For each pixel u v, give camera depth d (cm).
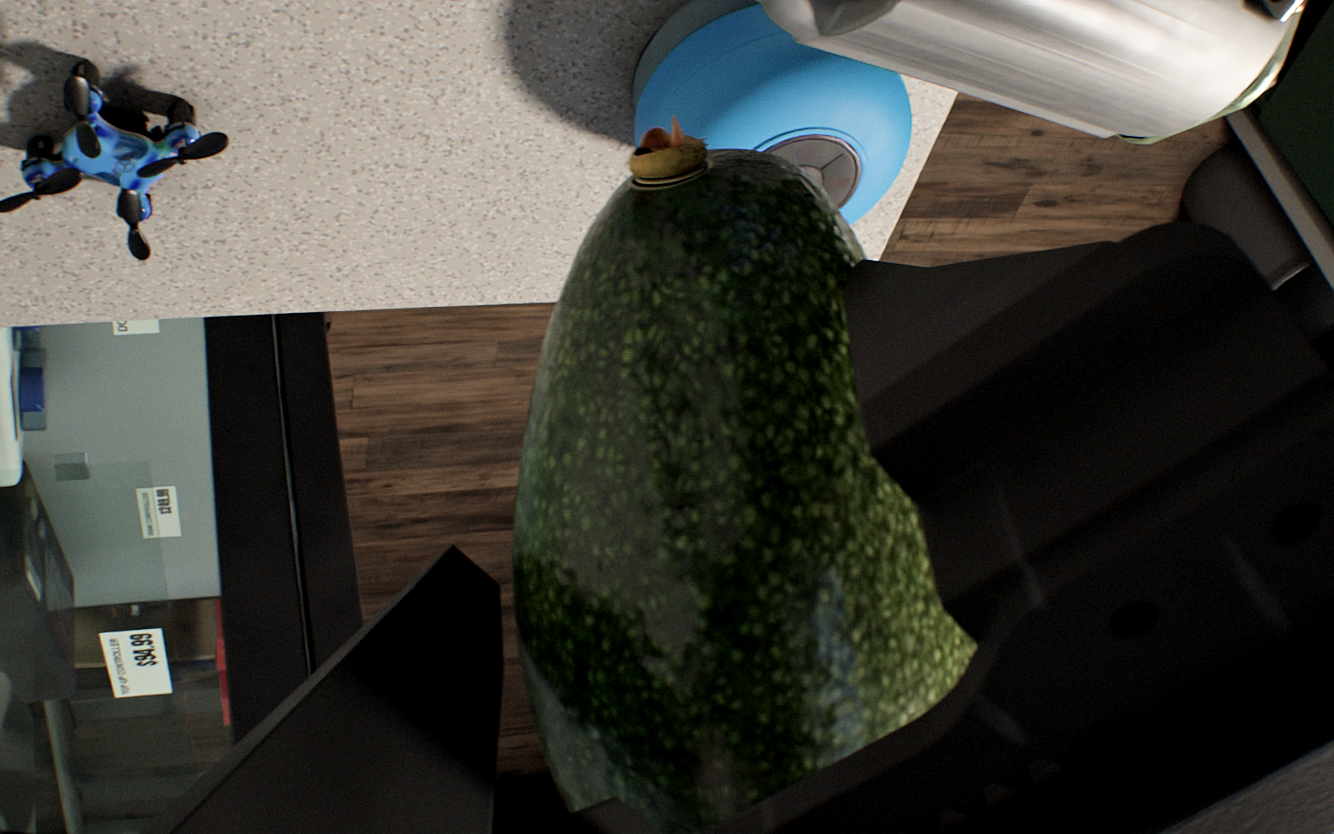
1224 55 26.2
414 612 18.0
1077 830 9.8
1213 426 8.2
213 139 37.8
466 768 17.4
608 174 46.0
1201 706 9.3
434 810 16.6
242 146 41.0
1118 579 8.3
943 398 9.3
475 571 19.7
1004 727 9.0
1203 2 25.0
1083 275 9.1
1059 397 9.2
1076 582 8.3
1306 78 169.8
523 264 48.5
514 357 197.6
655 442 16.4
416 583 18.3
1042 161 190.8
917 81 45.9
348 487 213.2
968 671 9.0
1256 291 8.7
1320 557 8.2
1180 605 8.4
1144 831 8.8
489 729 18.1
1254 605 8.4
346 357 188.3
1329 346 243.9
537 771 327.2
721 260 16.3
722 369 16.2
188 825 13.7
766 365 16.2
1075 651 8.6
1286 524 8.3
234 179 42.0
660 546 16.4
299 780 15.2
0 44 35.6
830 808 9.5
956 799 9.4
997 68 25.7
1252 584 8.3
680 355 16.3
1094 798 9.8
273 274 45.8
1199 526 8.1
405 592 18.3
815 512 16.3
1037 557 8.6
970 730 9.0
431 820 16.5
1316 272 200.4
